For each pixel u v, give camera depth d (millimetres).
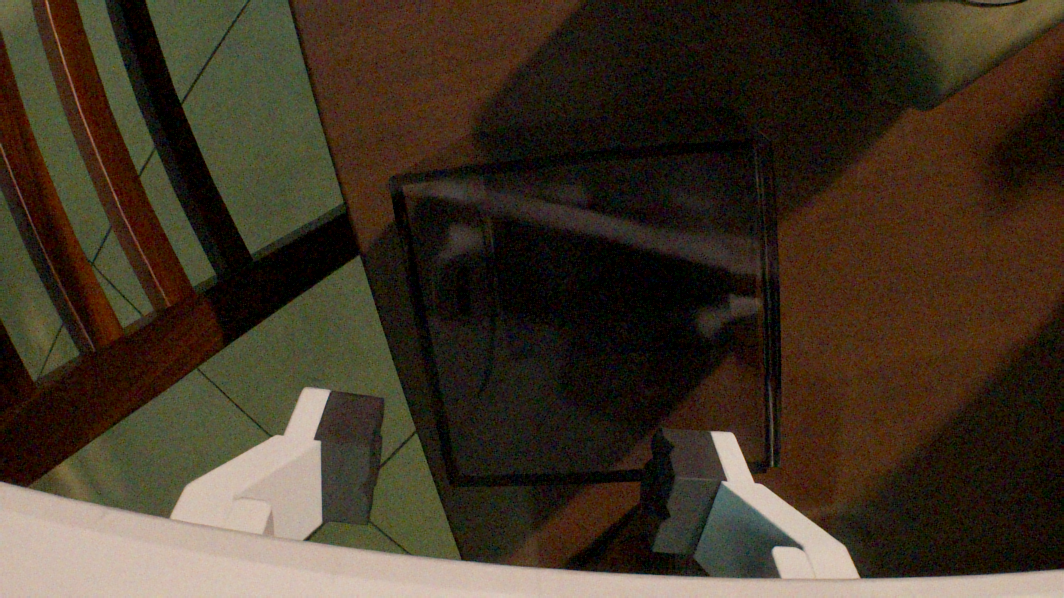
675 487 124
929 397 232
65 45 339
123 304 1173
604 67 214
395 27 220
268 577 80
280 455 112
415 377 261
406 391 264
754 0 200
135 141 1064
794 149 213
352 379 1143
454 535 284
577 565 278
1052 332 216
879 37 142
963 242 213
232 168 1054
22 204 304
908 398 234
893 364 231
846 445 243
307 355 1142
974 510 244
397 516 1223
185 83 1018
